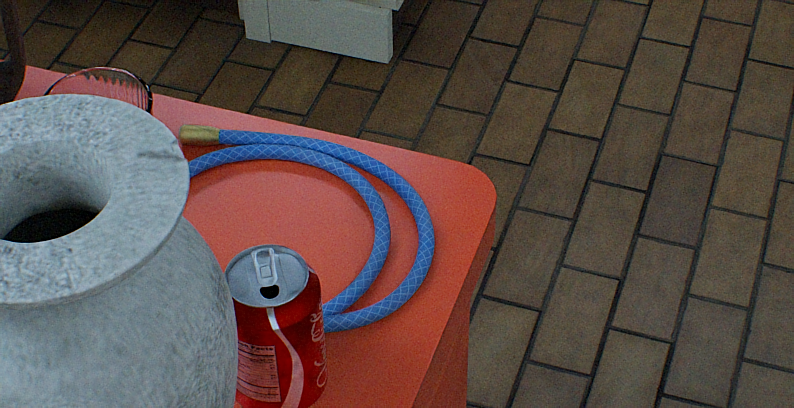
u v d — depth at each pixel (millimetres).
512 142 2403
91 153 664
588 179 2335
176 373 661
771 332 2092
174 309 662
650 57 2565
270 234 1038
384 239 1017
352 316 958
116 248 615
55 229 760
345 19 2510
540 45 2593
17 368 636
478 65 2553
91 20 2667
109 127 672
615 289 2159
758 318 2112
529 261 2204
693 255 2208
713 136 2408
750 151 2380
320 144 1092
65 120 676
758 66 2544
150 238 619
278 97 2495
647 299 2143
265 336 849
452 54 2577
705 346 2075
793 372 2036
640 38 2606
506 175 2344
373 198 1048
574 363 2056
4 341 637
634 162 2364
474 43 2599
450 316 982
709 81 2514
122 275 607
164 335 656
